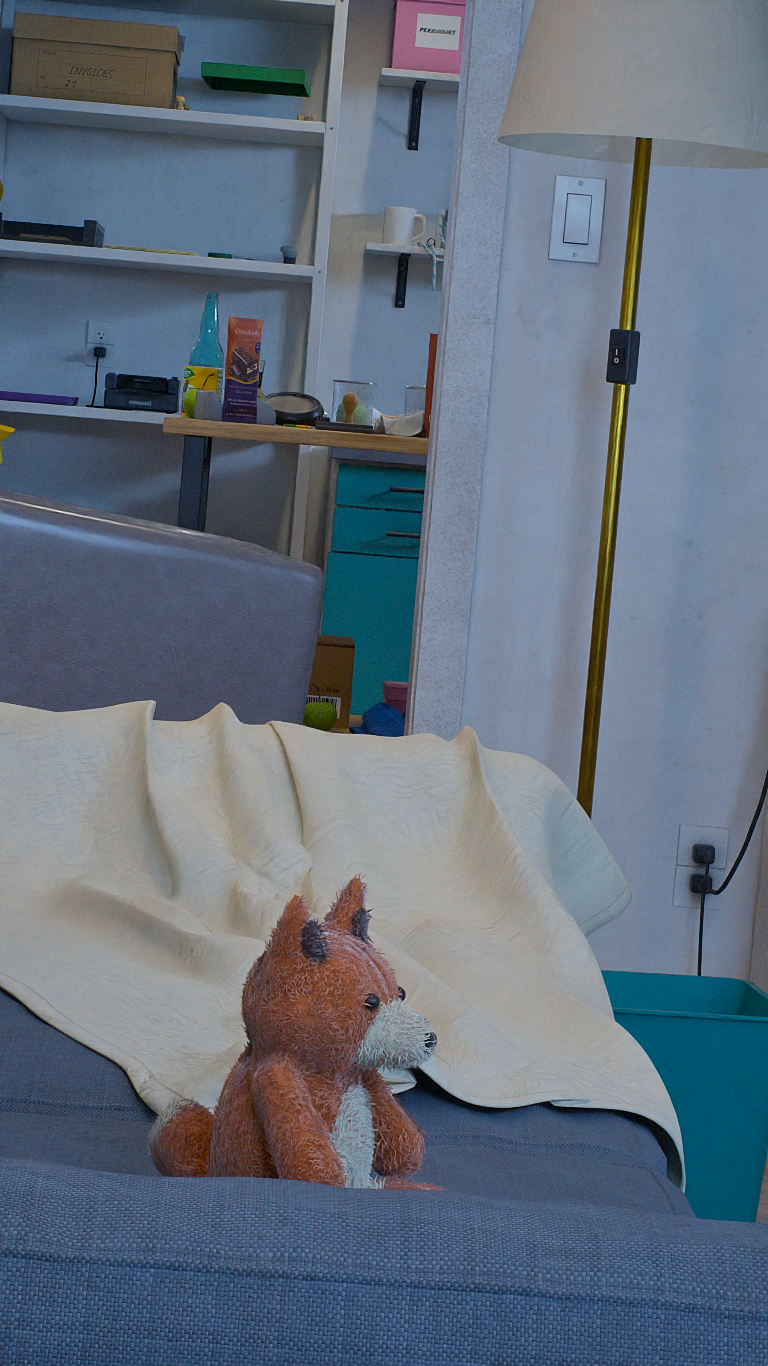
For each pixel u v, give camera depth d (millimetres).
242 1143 1792
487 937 3013
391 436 5881
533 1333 1286
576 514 4291
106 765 3137
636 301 4063
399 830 3135
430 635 4285
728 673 4317
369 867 3059
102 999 2557
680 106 3871
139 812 3085
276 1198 1329
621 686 4313
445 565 4277
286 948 1779
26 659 4270
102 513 4927
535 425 4279
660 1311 1294
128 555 4287
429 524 4280
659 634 4309
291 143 7815
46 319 7882
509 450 4281
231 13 7741
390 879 3071
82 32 7456
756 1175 3532
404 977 2616
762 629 4313
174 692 4314
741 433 4289
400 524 7422
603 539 4087
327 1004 1777
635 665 4312
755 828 4336
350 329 7908
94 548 4277
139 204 7865
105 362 7891
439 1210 1331
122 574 4287
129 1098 2318
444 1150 2228
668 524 4296
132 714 3167
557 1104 2380
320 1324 1281
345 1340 1280
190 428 5867
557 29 3939
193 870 2973
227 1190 1334
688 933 4346
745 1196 3533
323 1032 1777
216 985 2622
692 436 4287
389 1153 1855
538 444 4281
